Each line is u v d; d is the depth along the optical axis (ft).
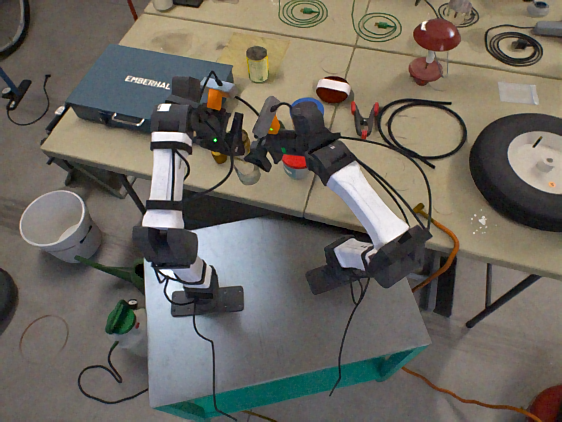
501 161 3.780
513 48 5.007
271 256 3.954
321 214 3.913
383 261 2.486
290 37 5.289
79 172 6.766
